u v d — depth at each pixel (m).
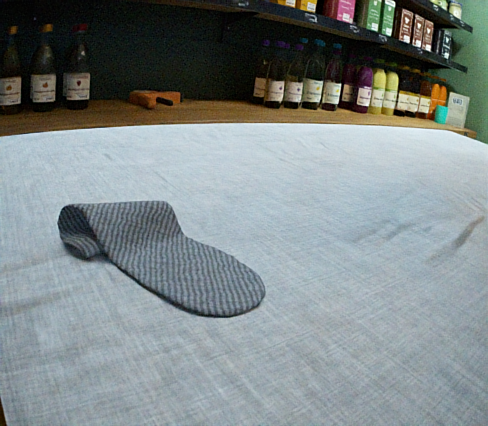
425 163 0.845
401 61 2.002
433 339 0.267
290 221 0.447
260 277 0.325
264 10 1.126
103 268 0.313
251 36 1.448
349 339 0.264
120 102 1.209
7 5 0.920
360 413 0.200
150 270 0.312
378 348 0.256
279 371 0.230
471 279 0.359
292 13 1.184
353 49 1.748
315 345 0.256
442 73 2.153
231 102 1.437
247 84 1.530
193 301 0.280
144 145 0.686
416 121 1.802
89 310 0.260
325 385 0.221
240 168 0.616
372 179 0.652
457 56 2.033
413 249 0.413
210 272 0.316
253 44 1.468
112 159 0.591
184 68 1.356
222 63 1.431
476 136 2.041
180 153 0.660
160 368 0.221
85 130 0.758
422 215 0.518
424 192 0.625
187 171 0.573
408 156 0.887
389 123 1.516
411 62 2.057
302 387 0.219
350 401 0.209
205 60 1.388
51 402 0.179
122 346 0.233
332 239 0.415
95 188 0.473
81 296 0.273
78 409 0.180
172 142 0.725
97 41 1.143
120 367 0.216
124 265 0.313
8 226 0.353
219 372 0.224
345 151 0.830
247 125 0.967
